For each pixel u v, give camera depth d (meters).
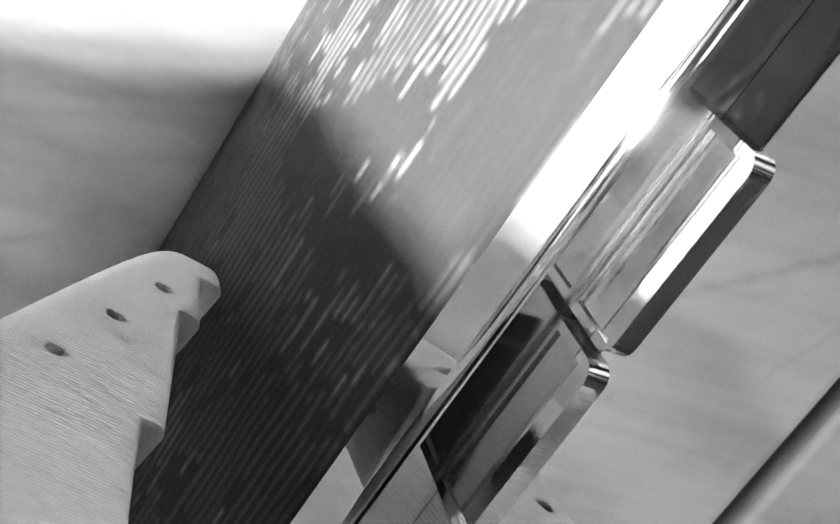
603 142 0.092
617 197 0.092
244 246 0.132
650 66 0.091
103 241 0.163
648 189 0.092
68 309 0.102
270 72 0.148
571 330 0.094
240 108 0.157
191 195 0.160
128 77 0.152
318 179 0.123
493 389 0.099
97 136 0.155
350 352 0.111
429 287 0.105
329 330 0.114
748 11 0.086
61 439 0.087
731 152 0.087
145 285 0.114
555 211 0.094
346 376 0.111
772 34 0.087
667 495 0.206
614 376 0.191
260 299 0.125
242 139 0.145
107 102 0.153
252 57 0.154
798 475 0.209
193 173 0.160
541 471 0.198
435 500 0.103
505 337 0.096
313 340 0.116
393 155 0.114
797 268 0.187
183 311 0.114
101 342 0.101
